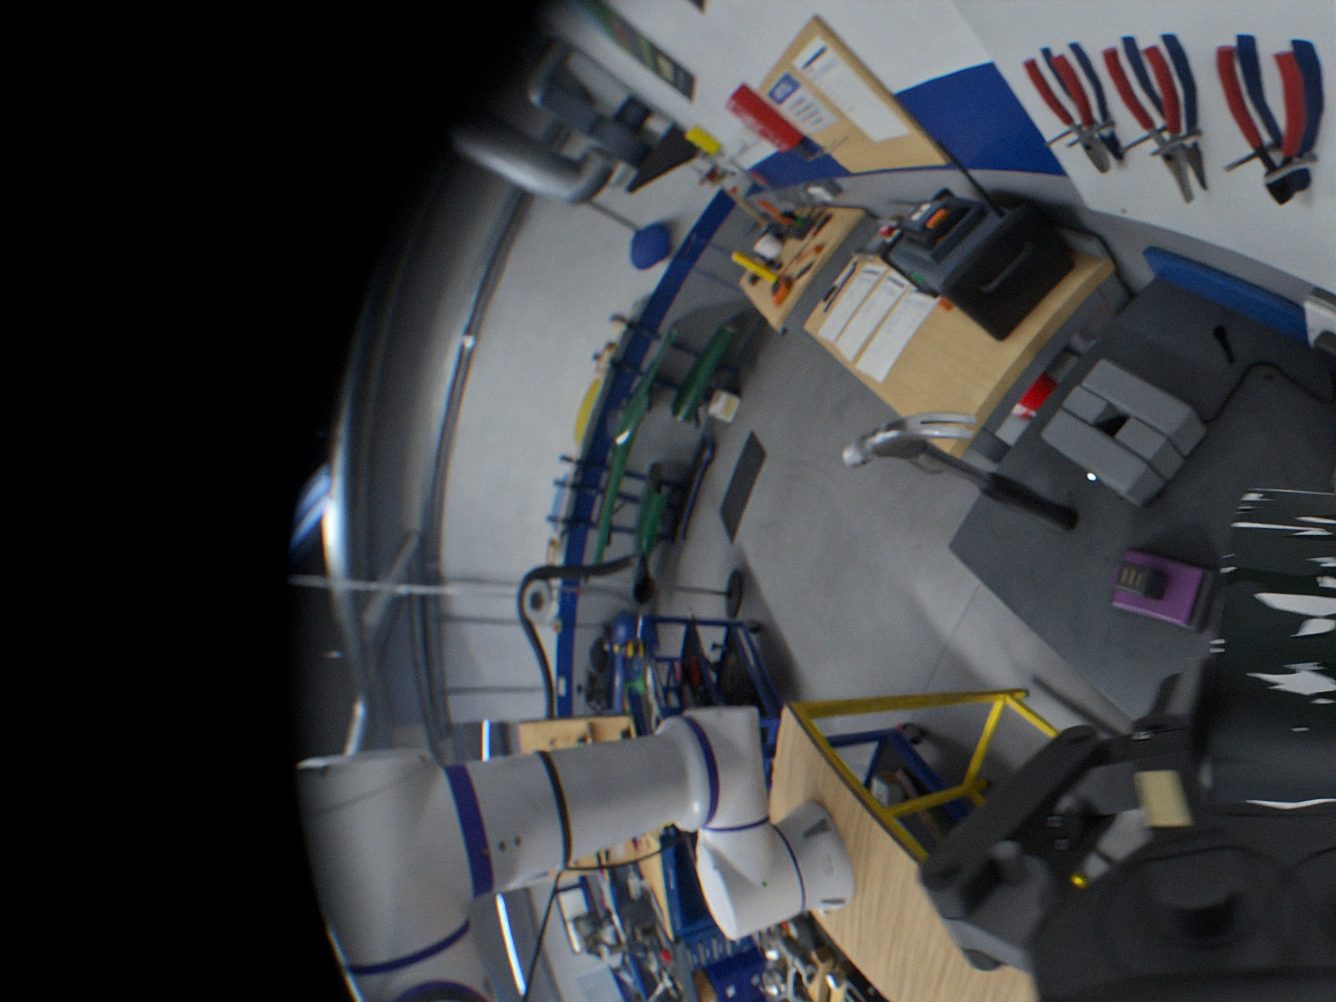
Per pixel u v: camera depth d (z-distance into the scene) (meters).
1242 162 0.245
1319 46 0.133
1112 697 0.611
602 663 1.390
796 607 1.746
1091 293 0.674
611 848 0.778
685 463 1.899
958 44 0.141
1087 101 0.219
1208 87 0.197
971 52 0.160
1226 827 0.095
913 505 1.646
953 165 0.441
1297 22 0.116
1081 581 0.615
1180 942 0.071
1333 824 0.096
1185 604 0.554
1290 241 0.369
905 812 1.176
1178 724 0.126
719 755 0.400
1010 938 0.075
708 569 1.922
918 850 0.657
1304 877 0.084
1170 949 0.070
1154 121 0.252
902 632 1.649
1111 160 0.330
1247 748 0.147
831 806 0.652
